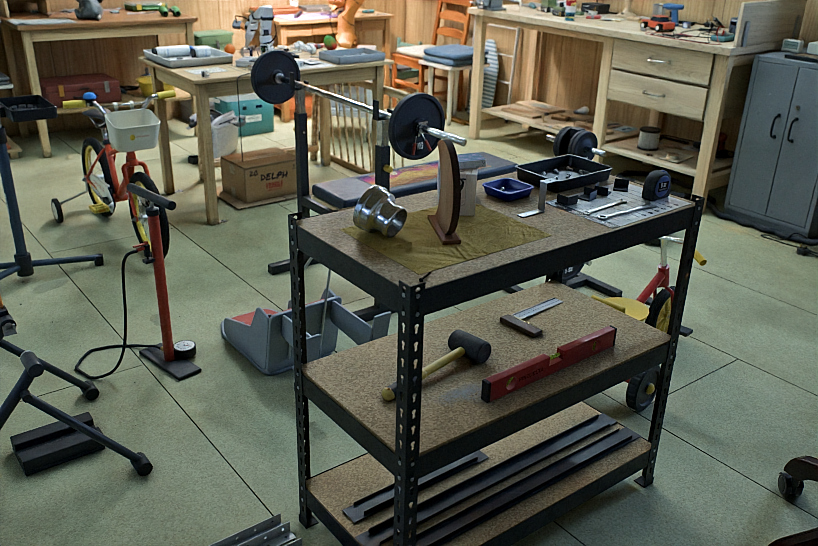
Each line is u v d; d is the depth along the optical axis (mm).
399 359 1524
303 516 2090
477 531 1917
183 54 4222
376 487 2052
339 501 2000
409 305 1452
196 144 5411
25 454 2264
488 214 1837
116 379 2720
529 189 1942
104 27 4985
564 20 4867
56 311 3158
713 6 4722
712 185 4392
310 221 1766
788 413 2647
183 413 2548
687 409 2650
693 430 2542
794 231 4122
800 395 2750
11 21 4739
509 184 2013
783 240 4079
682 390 2756
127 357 2853
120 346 2913
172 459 2337
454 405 1783
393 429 1695
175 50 4187
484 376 1899
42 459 2264
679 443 2477
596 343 2021
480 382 1874
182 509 2146
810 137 3938
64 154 5104
